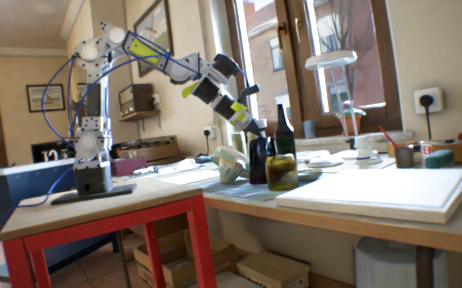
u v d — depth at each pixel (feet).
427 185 1.574
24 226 1.614
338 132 4.657
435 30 2.992
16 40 12.781
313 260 4.861
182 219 7.289
